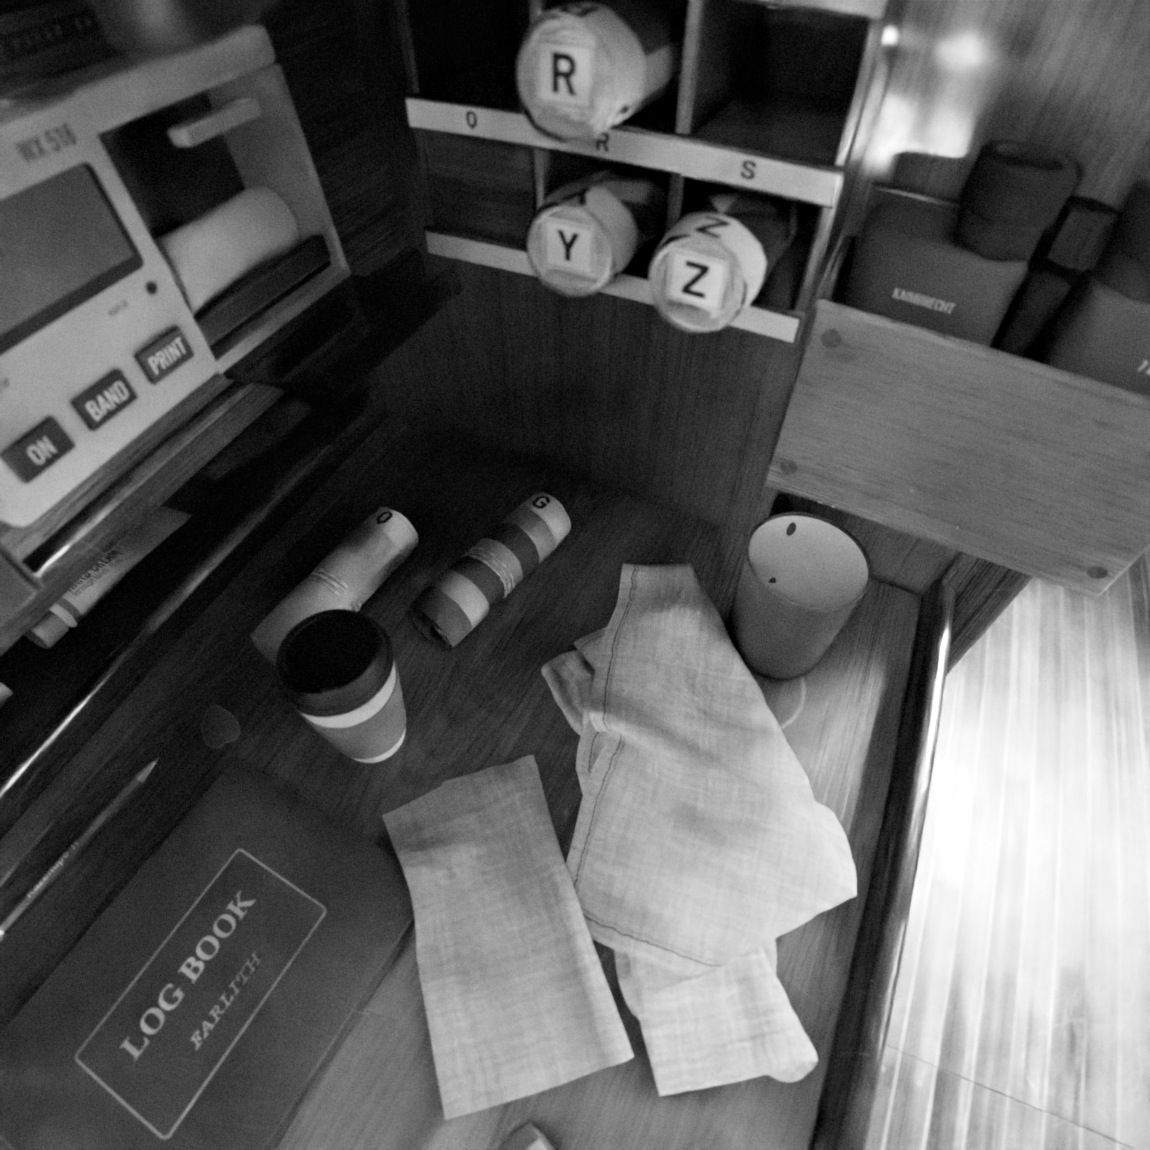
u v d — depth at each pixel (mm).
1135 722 1391
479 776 422
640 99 233
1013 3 253
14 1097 296
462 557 488
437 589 461
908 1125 959
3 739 428
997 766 1326
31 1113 293
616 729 410
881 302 310
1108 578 340
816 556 470
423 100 285
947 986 1079
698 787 397
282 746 435
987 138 293
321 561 483
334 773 425
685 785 401
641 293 317
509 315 493
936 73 283
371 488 579
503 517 562
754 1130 315
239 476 586
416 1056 332
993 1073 999
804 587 496
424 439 619
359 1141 308
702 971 344
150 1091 302
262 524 526
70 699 416
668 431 516
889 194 324
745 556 427
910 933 1132
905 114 300
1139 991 1069
